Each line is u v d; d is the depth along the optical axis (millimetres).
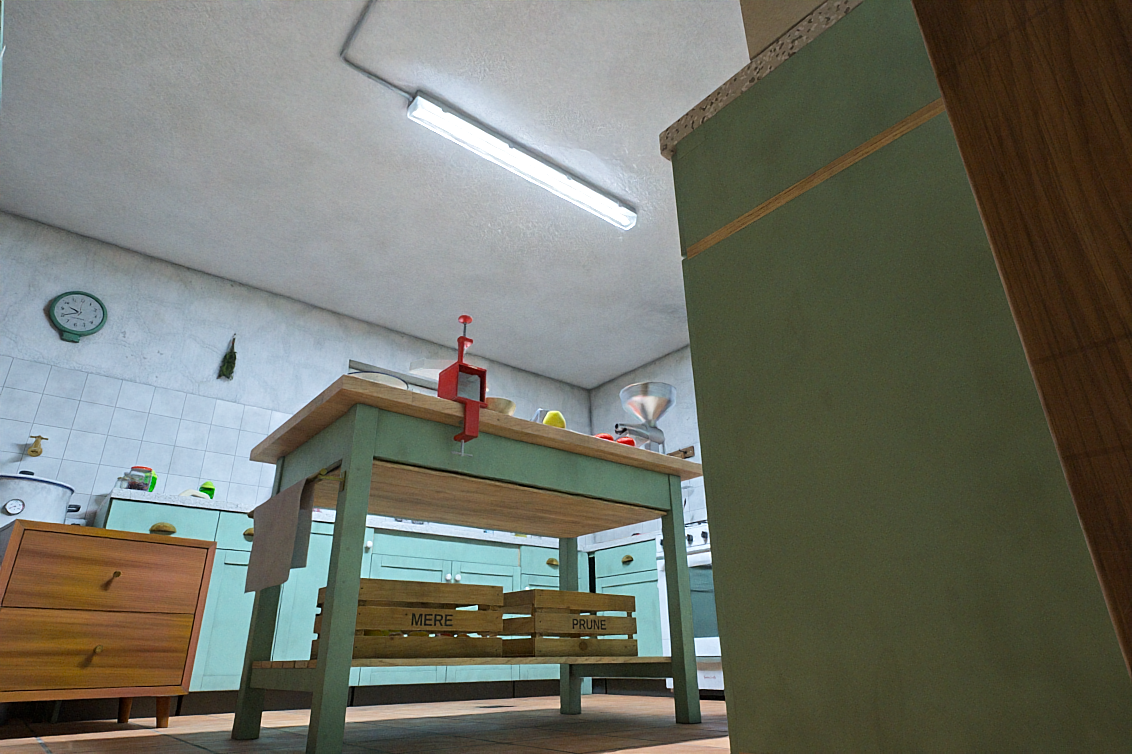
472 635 3606
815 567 601
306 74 2570
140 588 2228
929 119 619
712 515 719
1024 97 362
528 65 2543
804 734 572
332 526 3303
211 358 3730
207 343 3744
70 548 2112
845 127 692
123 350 3461
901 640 529
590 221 3452
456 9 2321
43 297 3311
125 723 2402
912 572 535
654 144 2942
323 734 1414
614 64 2544
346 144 2919
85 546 2144
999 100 372
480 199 3277
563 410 5344
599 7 2321
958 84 394
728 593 667
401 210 3349
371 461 1682
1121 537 285
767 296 719
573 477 2112
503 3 2302
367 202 3288
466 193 3234
